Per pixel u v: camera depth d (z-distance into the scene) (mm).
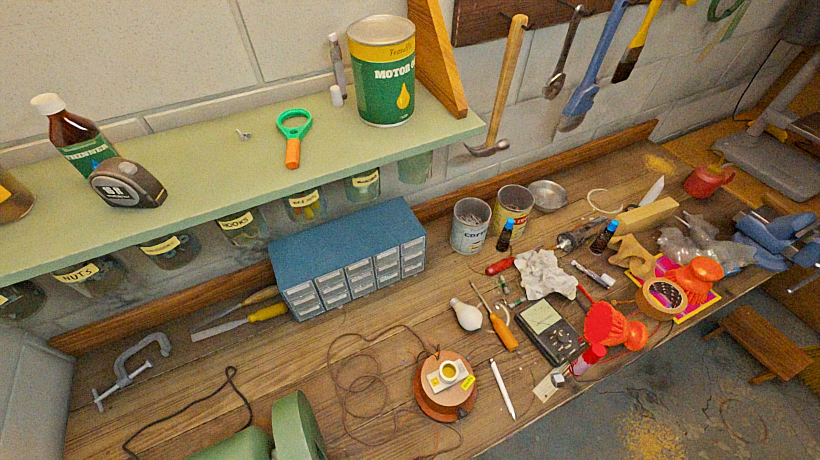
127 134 582
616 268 1002
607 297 944
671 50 1077
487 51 780
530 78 899
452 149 959
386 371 829
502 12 697
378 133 586
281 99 653
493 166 1099
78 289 509
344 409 770
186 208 482
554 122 1075
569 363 835
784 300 1840
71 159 466
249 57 583
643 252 1002
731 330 1596
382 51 497
